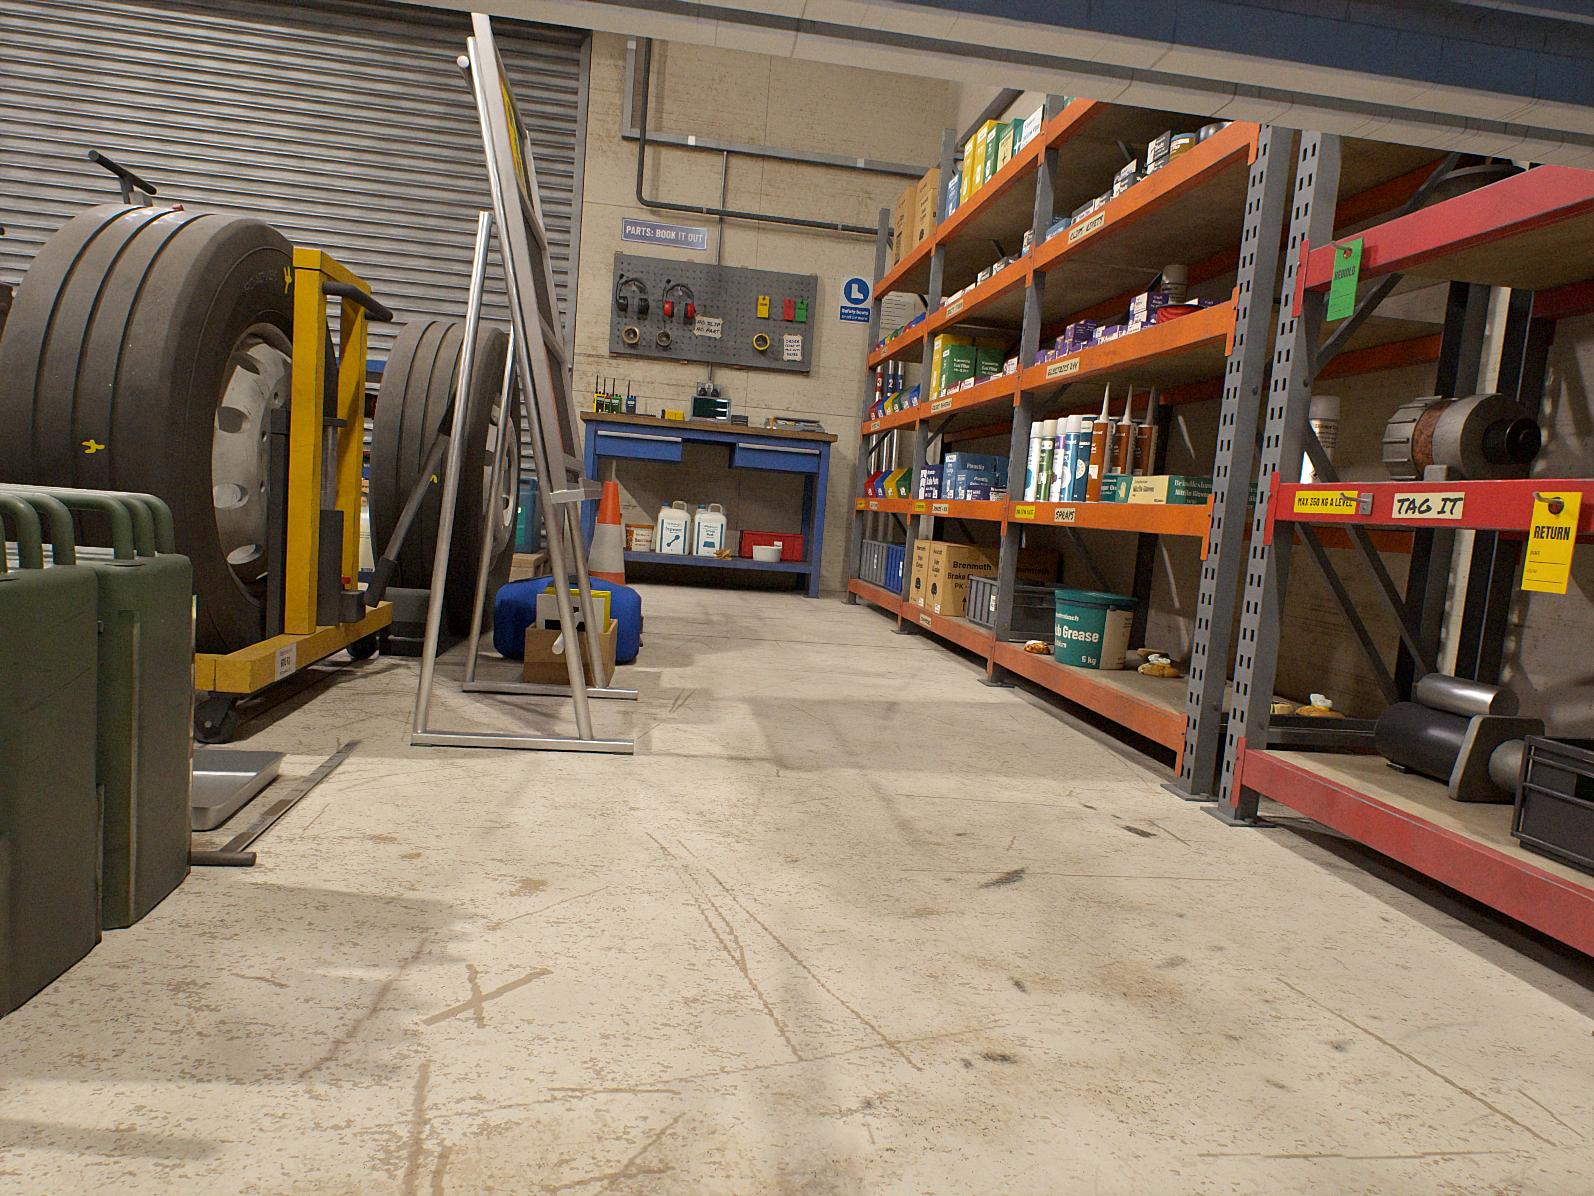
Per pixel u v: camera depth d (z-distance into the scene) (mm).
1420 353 2042
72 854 967
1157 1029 1035
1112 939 1253
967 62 355
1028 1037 998
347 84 5566
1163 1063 969
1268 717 1800
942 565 3788
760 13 344
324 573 2205
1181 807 1889
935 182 4652
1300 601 2435
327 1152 748
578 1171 749
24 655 874
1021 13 325
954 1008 1045
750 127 5814
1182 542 2992
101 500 1036
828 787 1832
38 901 918
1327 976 1196
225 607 1954
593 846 1433
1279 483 1754
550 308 2356
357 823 1449
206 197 5528
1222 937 1287
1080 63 359
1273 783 1708
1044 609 3263
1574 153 391
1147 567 3152
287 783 1605
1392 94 353
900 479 4603
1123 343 2371
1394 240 1507
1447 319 1985
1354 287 1563
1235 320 1909
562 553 1896
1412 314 2132
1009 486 3068
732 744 2097
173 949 1037
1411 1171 831
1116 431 2585
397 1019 938
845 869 1422
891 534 6050
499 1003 981
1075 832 1681
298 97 5527
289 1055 867
